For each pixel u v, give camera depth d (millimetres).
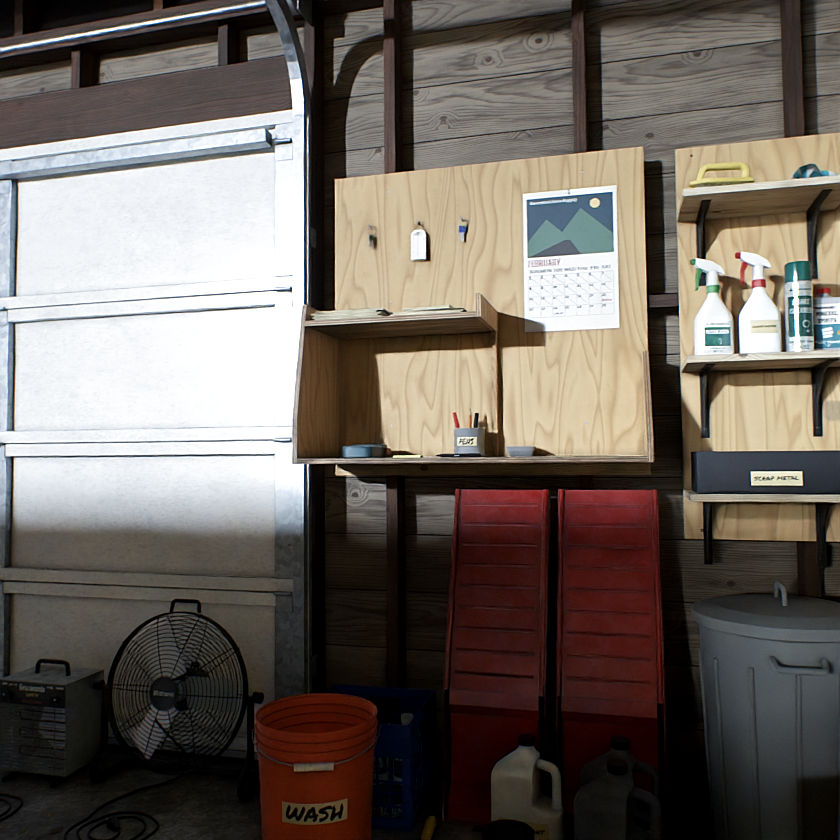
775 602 1933
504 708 2125
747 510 2181
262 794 1856
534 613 2190
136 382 2718
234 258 2637
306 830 1784
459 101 2564
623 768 1744
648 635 2099
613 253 2306
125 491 2711
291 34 2428
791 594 2240
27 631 2795
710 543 2199
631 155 2308
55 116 2880
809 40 2289
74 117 2858
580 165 2347
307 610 2463
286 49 2457
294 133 2515
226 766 2511
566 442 2323
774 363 2043
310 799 1784
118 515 2715
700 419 2224
